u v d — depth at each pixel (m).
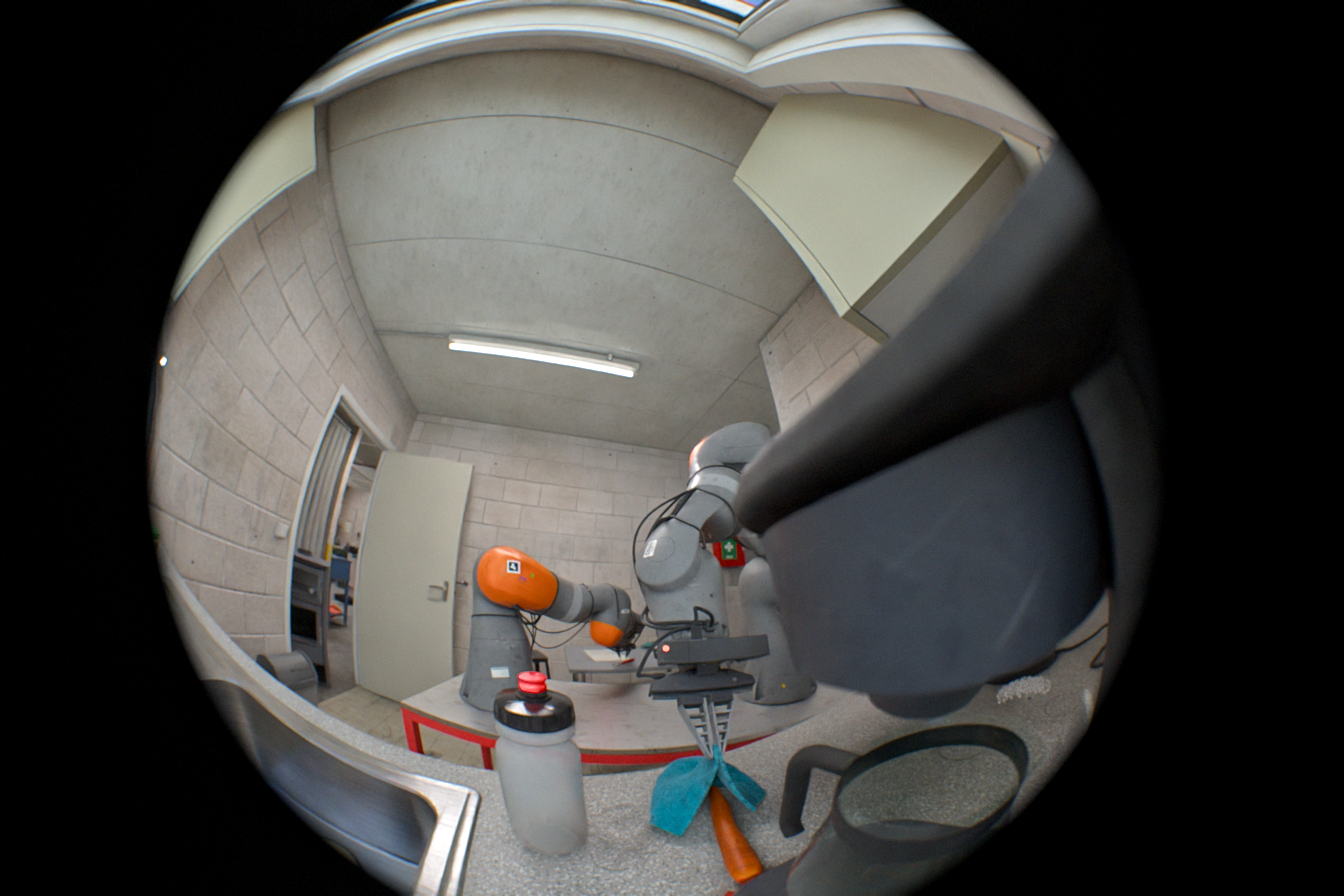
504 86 0.340
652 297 1.366
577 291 1.309
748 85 0.332
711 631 0.316
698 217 0.964
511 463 2.367
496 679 0.495
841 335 1.037
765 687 0.590
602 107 0.512
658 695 0.263
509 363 1.754
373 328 1.235
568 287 1.282
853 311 0.258
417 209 0.701
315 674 0.409
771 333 1.530
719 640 0.271
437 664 1.294
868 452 0.056
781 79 0.194
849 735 0.234
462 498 1.875
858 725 0.252
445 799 0.088
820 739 0.252
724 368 1.860
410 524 1.632
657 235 1.049
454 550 1.704
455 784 0.120
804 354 1.262
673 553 0.388
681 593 0.368
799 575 0.074
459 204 0.761
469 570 1.883
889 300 0.232
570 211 0.915
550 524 2.281
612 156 0.709
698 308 1.427
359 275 0.864
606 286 1.294
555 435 2.620
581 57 0.299
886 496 0.050
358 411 1.277
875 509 0.053
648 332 1.587
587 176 0.778
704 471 0.590
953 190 0.093
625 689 0.735
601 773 0.935
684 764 0.236
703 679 0.280
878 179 0.173
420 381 1.800
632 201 0.897
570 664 1.216
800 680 0.568
